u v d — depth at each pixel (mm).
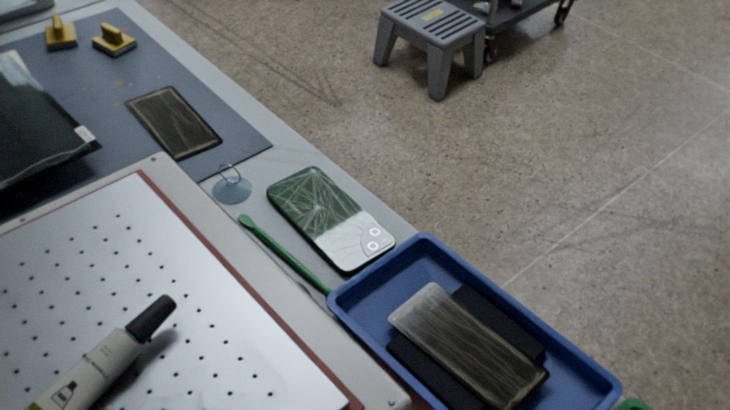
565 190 2096
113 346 463
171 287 530
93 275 535
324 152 2183
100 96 878
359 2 2860
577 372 612
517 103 2401
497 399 580
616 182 2129
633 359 1679
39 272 536
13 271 536
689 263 1904
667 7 2915
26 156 756
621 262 1898
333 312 631
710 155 2236
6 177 731
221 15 2750
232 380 475
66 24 975
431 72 2342
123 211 585
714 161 2215
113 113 854
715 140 2291
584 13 2857
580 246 1935
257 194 766
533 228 1979
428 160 2173
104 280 537
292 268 693
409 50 2616
